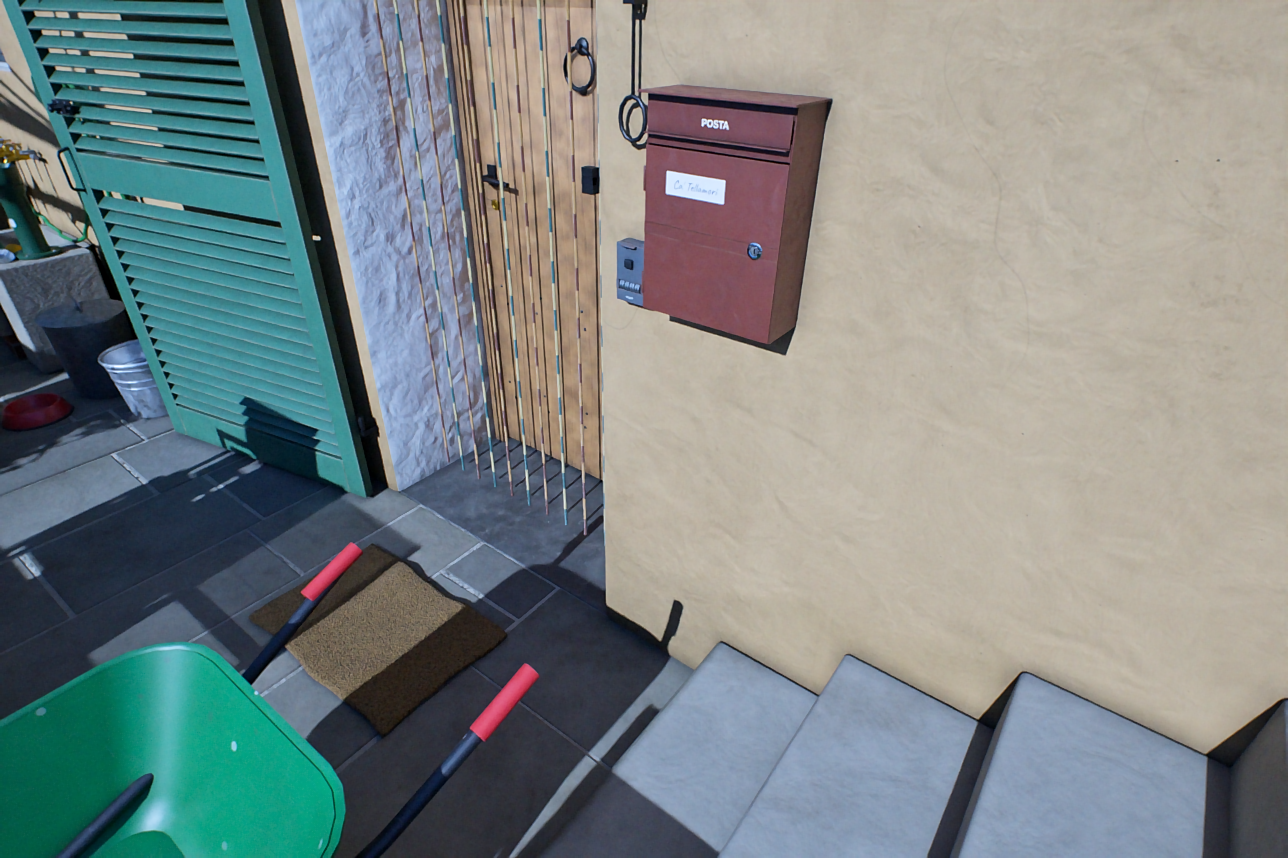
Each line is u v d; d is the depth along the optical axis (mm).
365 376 2241
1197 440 919
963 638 1274
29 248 3020
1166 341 894
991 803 1009
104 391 2975
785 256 1080
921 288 1056
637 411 1546
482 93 2094
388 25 1875
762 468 1394
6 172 2865
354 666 1804
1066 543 1084
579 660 1849
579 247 2118
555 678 1798
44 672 1783
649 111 1090
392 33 1891
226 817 1077
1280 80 736
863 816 1160
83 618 1939
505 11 1916
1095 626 1111
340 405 2216
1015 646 1215
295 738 1011
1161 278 869
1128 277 890
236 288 2153
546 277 2261
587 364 2317
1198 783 1041
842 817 1158
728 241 1102
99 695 1104
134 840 1113
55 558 2144
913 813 1166
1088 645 1132
